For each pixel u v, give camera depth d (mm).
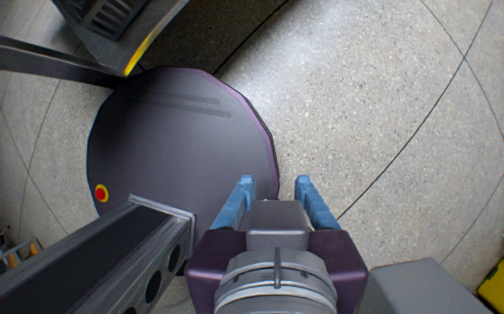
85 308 146
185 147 419
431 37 551
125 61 423
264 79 636
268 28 611
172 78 402
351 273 86
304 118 643
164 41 642
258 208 117
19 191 839
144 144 426
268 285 78
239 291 78
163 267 310
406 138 619
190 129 413
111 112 424
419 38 559
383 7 558
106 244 264
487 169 589
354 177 654
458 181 615
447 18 524
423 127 606
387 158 635
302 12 592
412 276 573
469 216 627
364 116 624
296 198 248
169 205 440
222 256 105
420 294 474
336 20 586
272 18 604
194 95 403
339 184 661
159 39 643
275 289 74
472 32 512
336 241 112
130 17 395
